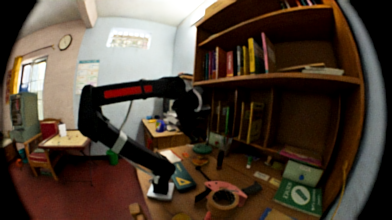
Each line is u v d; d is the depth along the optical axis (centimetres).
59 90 88.0
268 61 41.4
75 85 107.6
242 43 63.7
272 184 36.2
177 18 156.2
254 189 31.1
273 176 41.7
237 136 72.5
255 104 57.4
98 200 67.7
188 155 67.1
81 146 70.9
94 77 126.1
